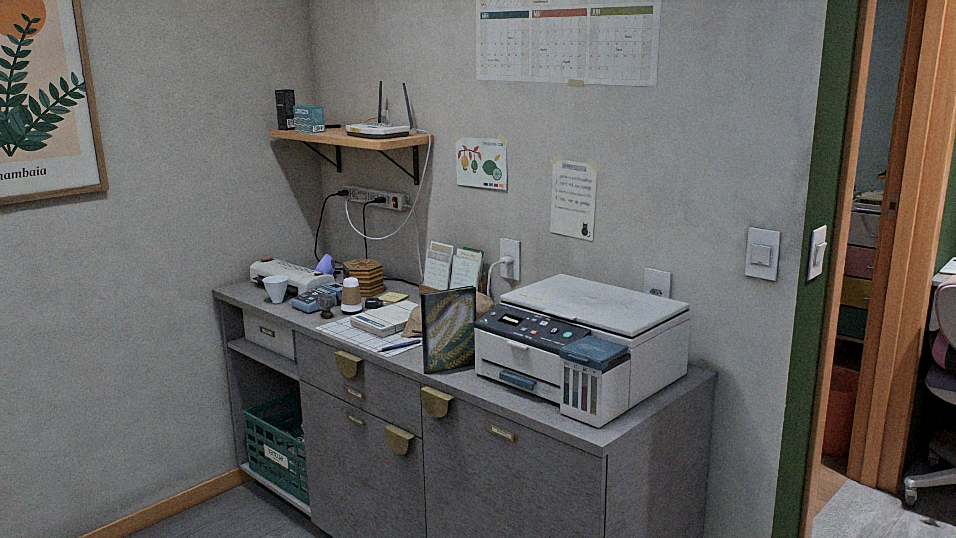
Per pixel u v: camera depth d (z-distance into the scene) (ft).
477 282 7.802
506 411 5.769
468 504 6.339
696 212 6.137
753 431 6.205
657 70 6.106
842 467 9.636
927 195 8.150
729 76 5.711
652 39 6.075
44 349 7.614
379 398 6.900
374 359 6.812
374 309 7.942
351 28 8.590
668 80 6.059
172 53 7.990
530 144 7.167
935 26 7.727
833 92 5.509
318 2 8.898
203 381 8.941
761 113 5.605
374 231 9.096
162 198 8.194
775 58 5.451
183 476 8.979
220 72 8.404
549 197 7.146
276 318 7.859
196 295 8.680
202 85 8.284
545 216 7.229
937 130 7.957
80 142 7.464
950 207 8.658
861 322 12.456
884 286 8.635
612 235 6.747
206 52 8.249
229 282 8.950
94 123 7.502
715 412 6.411
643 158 6.366
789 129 5.490
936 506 8.804
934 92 7.902
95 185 7.615
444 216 8.196
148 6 7.731
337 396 7.383
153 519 8.759
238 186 8.809
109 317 8.019
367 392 7.013
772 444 6.113
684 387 6.044
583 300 6.182
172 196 8.269
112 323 8.053
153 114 7.963
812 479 6.653
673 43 5.963
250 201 8.954
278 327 8.421
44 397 7.697
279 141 9.085
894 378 8.784
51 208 7.424
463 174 7.849
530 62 6.958
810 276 5.787
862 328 12.361
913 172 8.148
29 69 7.036
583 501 5.427
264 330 8.636
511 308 6.247
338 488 7.743
